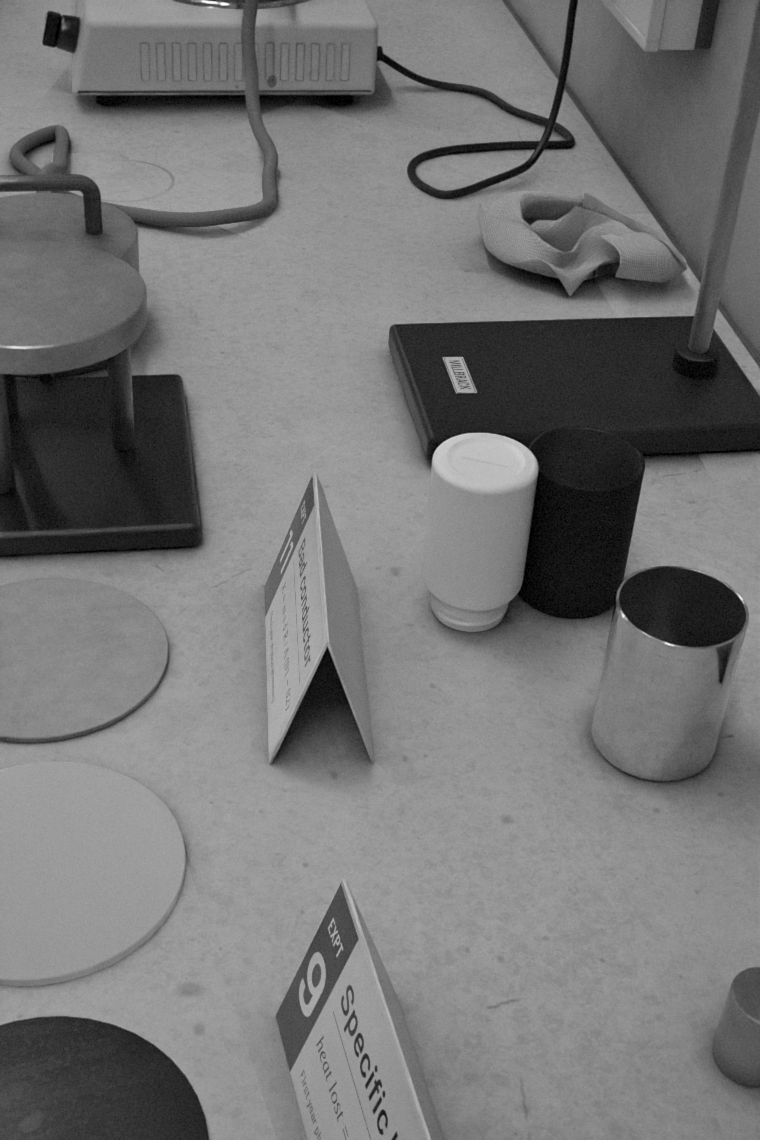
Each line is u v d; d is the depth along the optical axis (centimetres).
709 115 101.9
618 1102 52.5
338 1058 49.3
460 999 55.5
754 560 78.0
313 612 63.5
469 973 56.4
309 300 97.5
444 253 104.0
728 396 87.0
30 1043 52.6
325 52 120.3
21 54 129.6
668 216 110.3
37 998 54.5
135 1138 50.0
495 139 120.7
